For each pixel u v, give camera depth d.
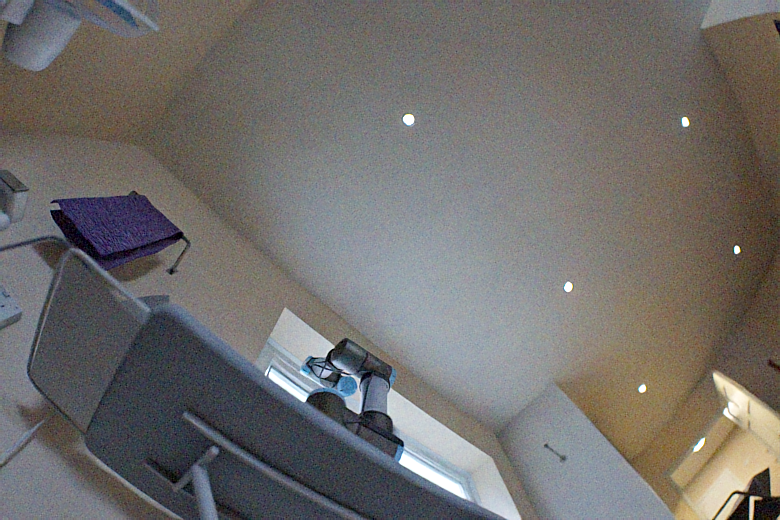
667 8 1.510
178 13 1.247
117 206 0.870
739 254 1.982
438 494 0.412
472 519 0.428
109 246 0.719
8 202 0.442
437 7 1.645
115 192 1.210
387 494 0.408
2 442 0.310
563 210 1.921
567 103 1.762
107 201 0.828
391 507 0.415
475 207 1.923
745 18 0.904
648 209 1.909
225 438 0.380
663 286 2.046
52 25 0.254
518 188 1.894
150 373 0.364
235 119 1.805
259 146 1.844
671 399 2.330
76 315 0.352
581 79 1.720
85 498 0.368
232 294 1.333
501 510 1.499
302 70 1.743
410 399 1.775
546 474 1.694
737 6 0.983
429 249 1.983
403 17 1.665
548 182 1.882
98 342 0.360
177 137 1.823
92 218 0.729
